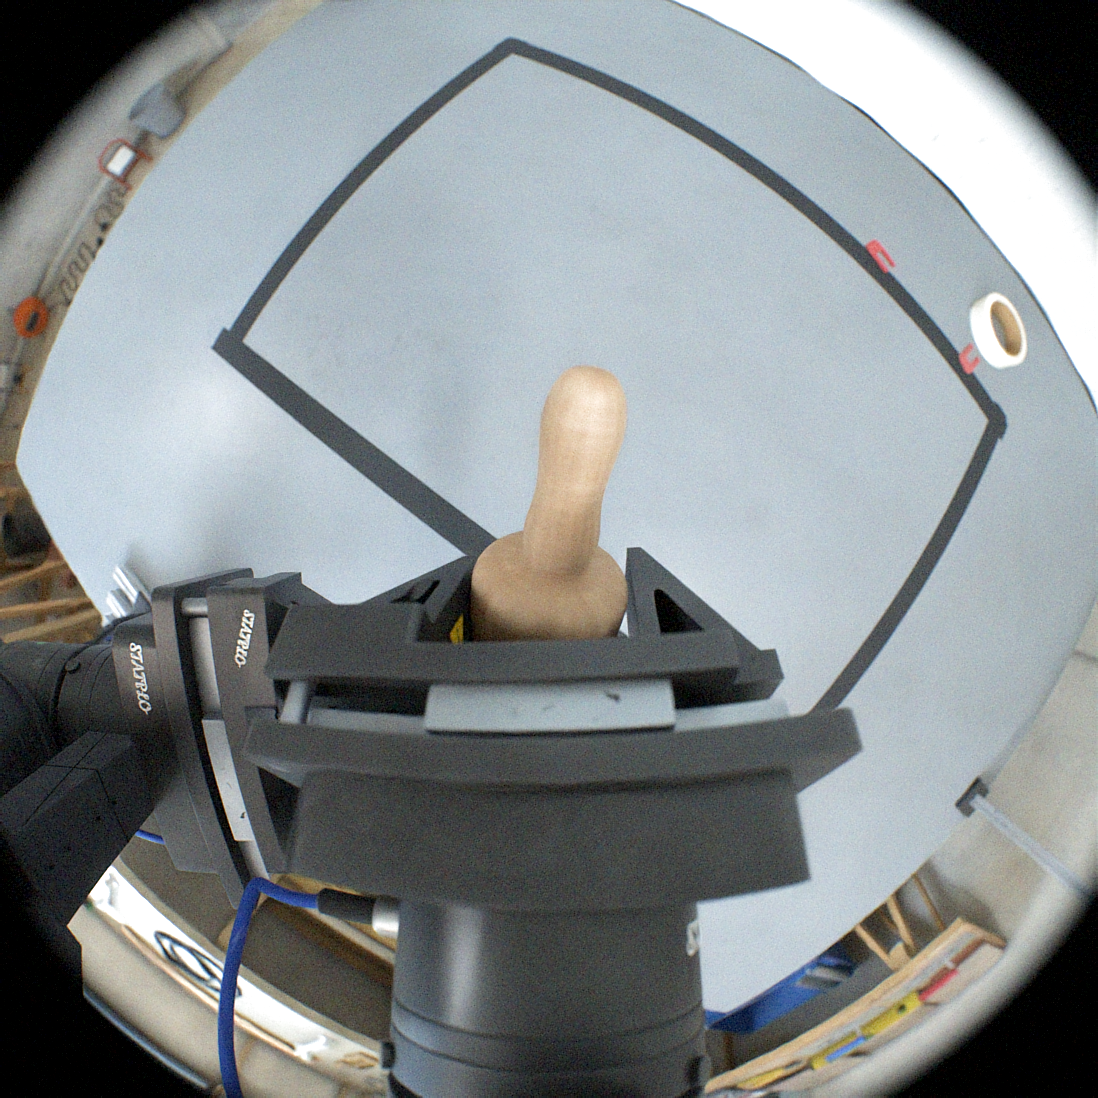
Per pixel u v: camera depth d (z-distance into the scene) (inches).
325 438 16.44
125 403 16.57
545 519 3.75
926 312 14.69
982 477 15.45
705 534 16.35
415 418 16.25
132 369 16.35
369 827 2.16
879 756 17.21
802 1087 22.84
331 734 2.45
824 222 14.50
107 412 16.67
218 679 3.48
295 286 15.72
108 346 16.23
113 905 24.69
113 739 3.10
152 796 3.23
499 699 2.68
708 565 16.48
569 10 13.19
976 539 15.81
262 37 39.17
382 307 15.77
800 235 14.68
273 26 38.71
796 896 18.40
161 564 17.44
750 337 15.40
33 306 41.05
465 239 15.33
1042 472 15.13
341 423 16.35
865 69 10.56
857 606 16.43
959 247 14.00
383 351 15.98
